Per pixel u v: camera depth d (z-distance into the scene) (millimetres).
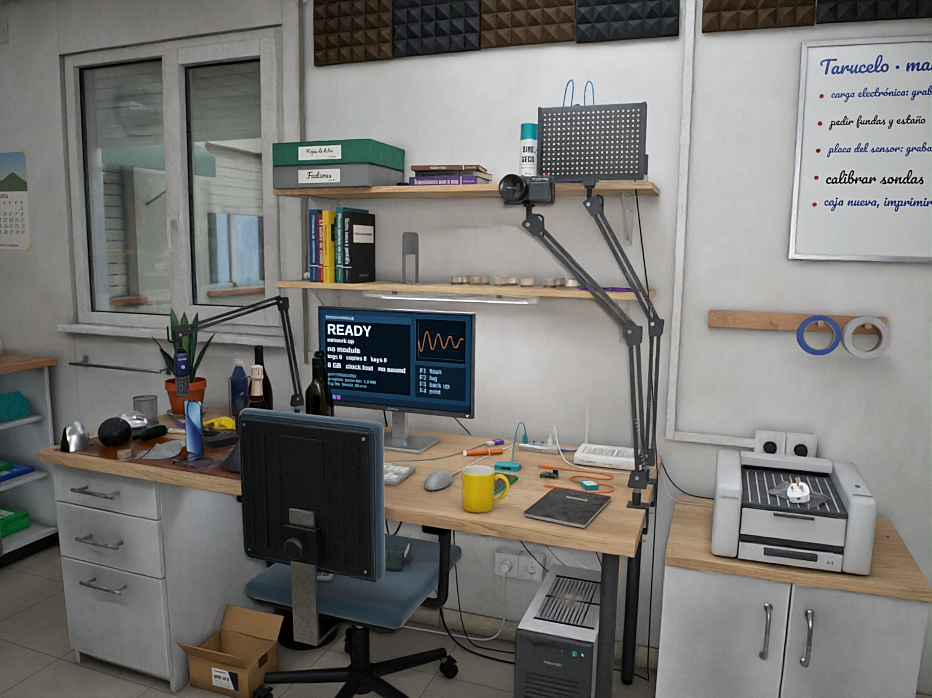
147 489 2007
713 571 1691
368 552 1660
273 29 2473
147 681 2165
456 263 2331
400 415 2258
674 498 2191
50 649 2318
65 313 2970
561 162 1866
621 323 1673
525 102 2181
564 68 2126
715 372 2097
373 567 1673
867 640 1600
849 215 1910
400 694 1951
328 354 2269
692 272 2081
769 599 1665
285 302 2471
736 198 2011
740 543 1679
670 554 1726
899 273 1894
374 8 2277
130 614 2104
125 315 2886
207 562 2227
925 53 1793
